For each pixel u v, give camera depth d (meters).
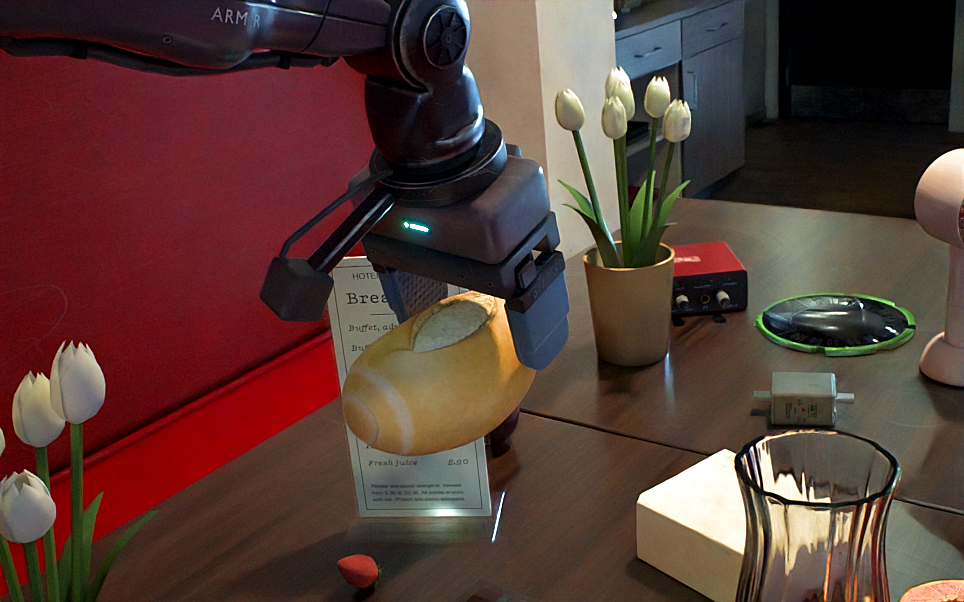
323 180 2.111
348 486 0.904
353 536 0.833
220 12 0.426
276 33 0.458
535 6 2.192
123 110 1.767
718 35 4.930
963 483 0.824
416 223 0.568
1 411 1.618
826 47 6.291
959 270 0.949
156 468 1.687
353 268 0.772
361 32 0.489
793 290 1.210
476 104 0.548
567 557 0.783
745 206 1.509
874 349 1.042
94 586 0.547
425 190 0.542
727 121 5.135
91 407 0.515
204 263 1.896
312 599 0.764
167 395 1.845
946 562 0.738
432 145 0.535
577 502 0.849
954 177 0.915
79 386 0.508
